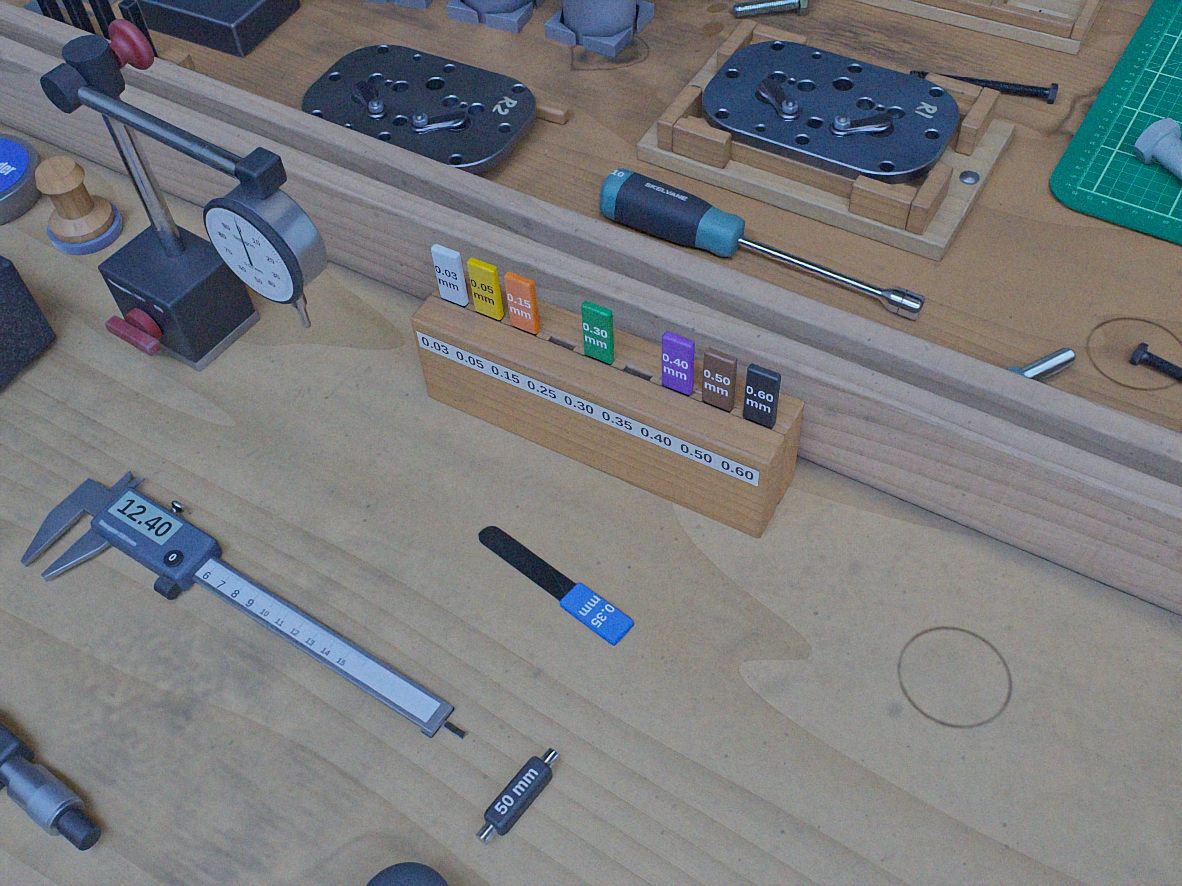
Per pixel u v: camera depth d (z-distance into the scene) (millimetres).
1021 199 808
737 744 539
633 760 536
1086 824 510
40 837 528
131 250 677
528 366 596
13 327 674
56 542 624
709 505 604
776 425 566
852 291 763
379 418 665
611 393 582
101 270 671
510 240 646
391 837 520
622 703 553
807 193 800
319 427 663
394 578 601
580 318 614
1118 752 529
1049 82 884
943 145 784
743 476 569
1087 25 887
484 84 878
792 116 803
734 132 806
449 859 513
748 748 537
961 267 772
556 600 588
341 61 904
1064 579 583
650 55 927
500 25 954
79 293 737
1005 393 618
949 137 789
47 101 784
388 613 588
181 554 596
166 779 541
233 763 544
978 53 909
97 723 560
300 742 549
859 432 592
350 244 715
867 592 583
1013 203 806
